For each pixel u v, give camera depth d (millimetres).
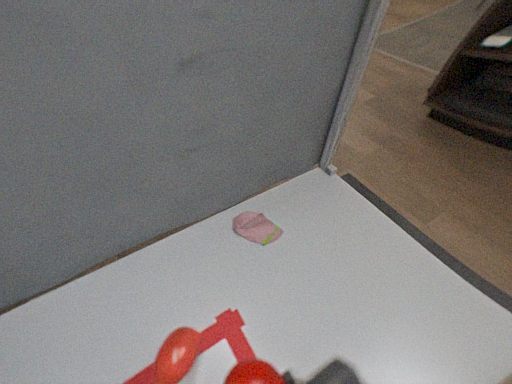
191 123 374
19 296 423
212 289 443
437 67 2749
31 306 425
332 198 578
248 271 464
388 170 1753
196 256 481
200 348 387
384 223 538
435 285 456
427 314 425
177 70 317
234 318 414
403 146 1919
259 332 402
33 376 373
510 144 1873
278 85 421
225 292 440
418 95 2394
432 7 3889
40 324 409
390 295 443
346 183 609
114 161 358
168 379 328
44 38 247
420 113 2204
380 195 1608
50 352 387
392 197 1599
